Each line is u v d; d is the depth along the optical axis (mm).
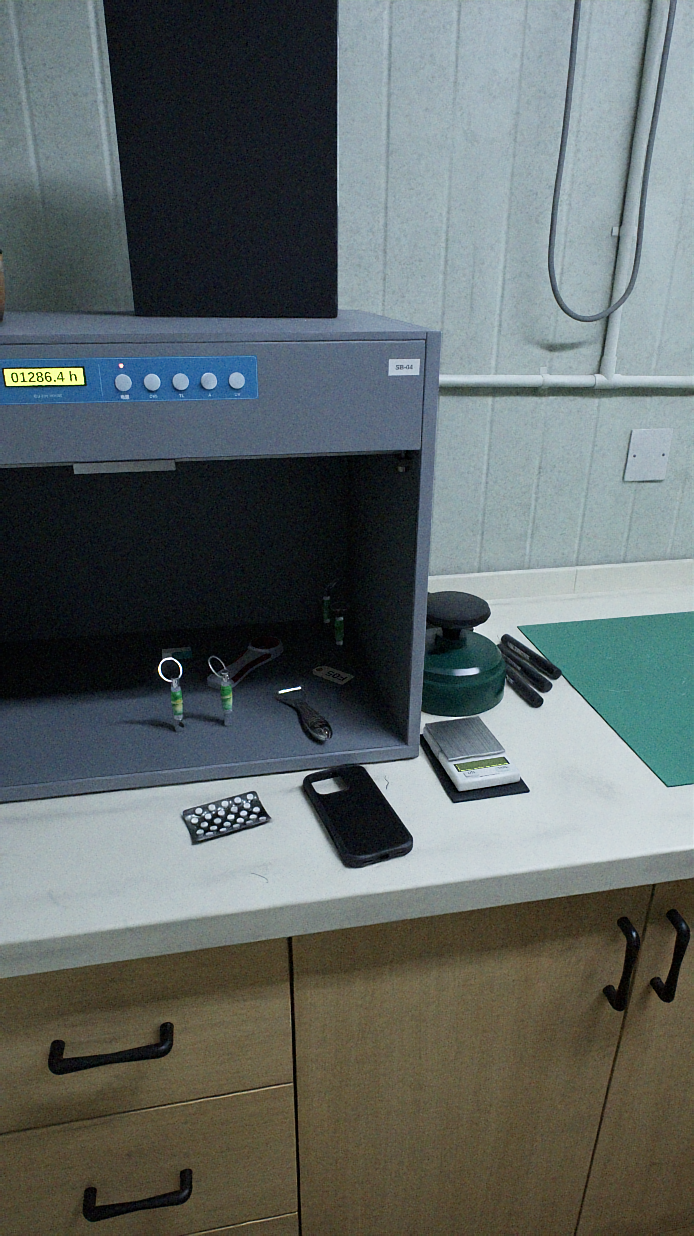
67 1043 796
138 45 801
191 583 1210
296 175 848
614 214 1191
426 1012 881
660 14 1073
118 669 1114
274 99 819
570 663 1182
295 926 753
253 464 1151
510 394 1278
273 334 716
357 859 775
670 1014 970
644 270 1235
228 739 951
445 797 886
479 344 1235
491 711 1058
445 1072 933
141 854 798
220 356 715
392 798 884
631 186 1162
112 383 707
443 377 1227
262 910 736
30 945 701
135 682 1080
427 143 1103
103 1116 854
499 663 1064
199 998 805
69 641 1196
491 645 1094
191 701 1033
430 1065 922
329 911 753
